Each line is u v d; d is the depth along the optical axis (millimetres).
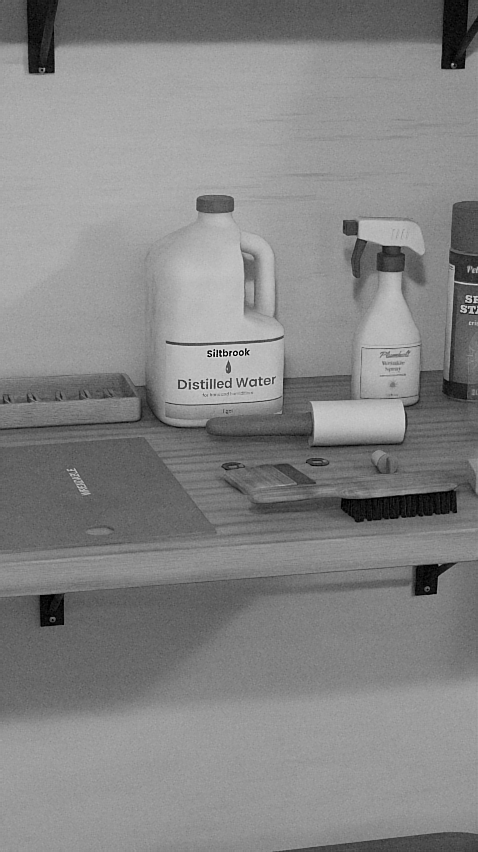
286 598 2272
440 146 2136
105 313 2101
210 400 1956
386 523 1690
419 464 1861
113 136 2039
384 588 2302
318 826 2388
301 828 2383
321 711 2335
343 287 2162
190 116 2053
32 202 2040
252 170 2090
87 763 2277
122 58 2014
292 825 2378
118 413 1979
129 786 2302
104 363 2119
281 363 1979
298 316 2159
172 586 2229
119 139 2042
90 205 2057
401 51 2089
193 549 1619
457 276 2046
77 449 1884
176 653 2259
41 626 2196
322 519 1698
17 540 1625
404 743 2381
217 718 2302
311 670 2313
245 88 2058
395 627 2323
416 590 2306
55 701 2240
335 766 2366
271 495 1667
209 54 2036
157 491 1759
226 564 1630
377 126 2110
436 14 2085
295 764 2351
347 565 1659
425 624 2332
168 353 1944
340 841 2404
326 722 2342
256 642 2282
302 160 2101
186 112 2051
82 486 1770
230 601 2255
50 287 2076
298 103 2079
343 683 2330
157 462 1846
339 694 2334
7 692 2220
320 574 2274
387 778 2391
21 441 1917
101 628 2224
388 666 2339
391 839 2327
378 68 2089
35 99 2005
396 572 2299
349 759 2368
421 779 2404
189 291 1916
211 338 1935
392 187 2138
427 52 2097
